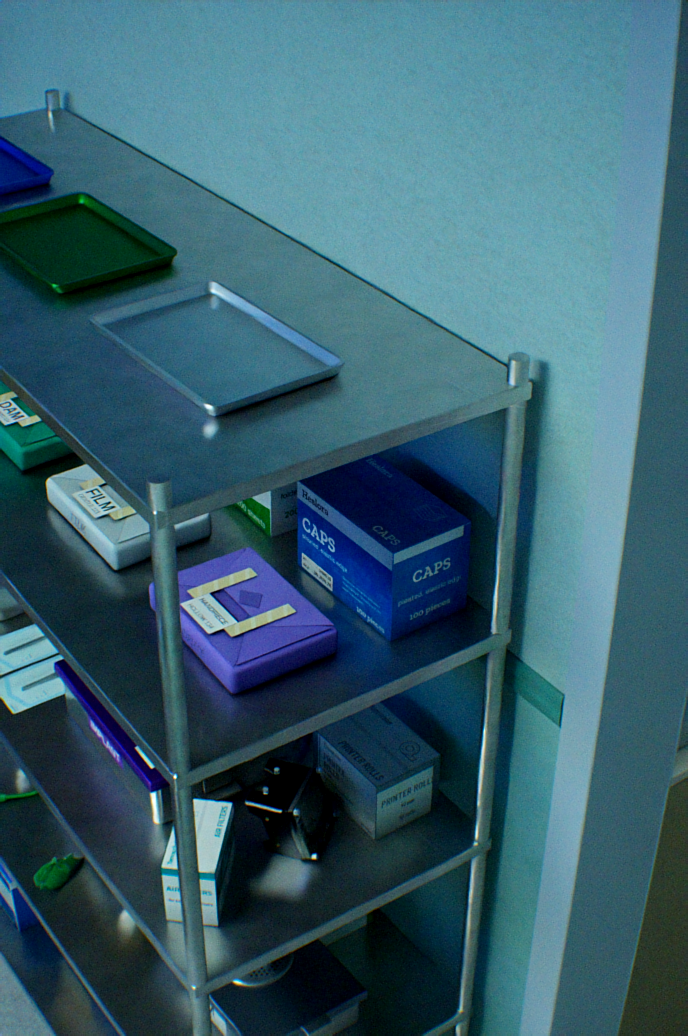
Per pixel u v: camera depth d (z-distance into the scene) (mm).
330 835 2044
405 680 1770
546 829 1959
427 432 1602
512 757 1977
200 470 1502
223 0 2008
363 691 1744
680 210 1451
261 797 1988
